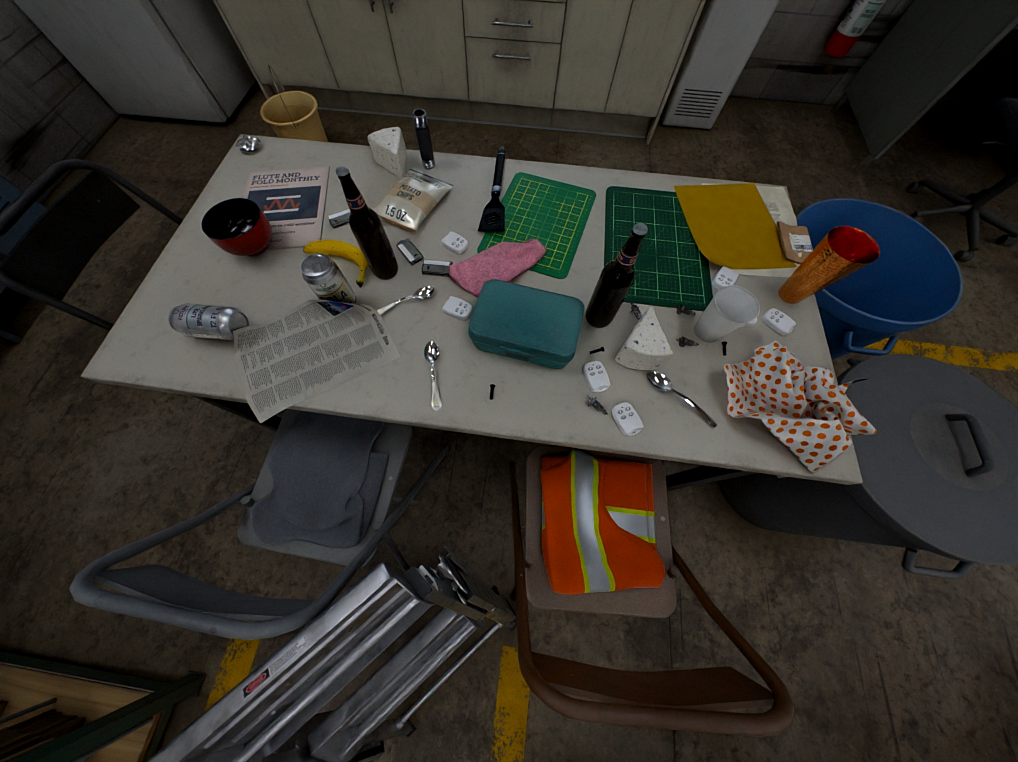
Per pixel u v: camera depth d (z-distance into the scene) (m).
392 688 0.845
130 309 0.731
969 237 1.697
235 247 0.718
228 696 0.481
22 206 0.791
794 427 0.570
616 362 0.686
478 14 1.633
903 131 1.742
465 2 1.601
